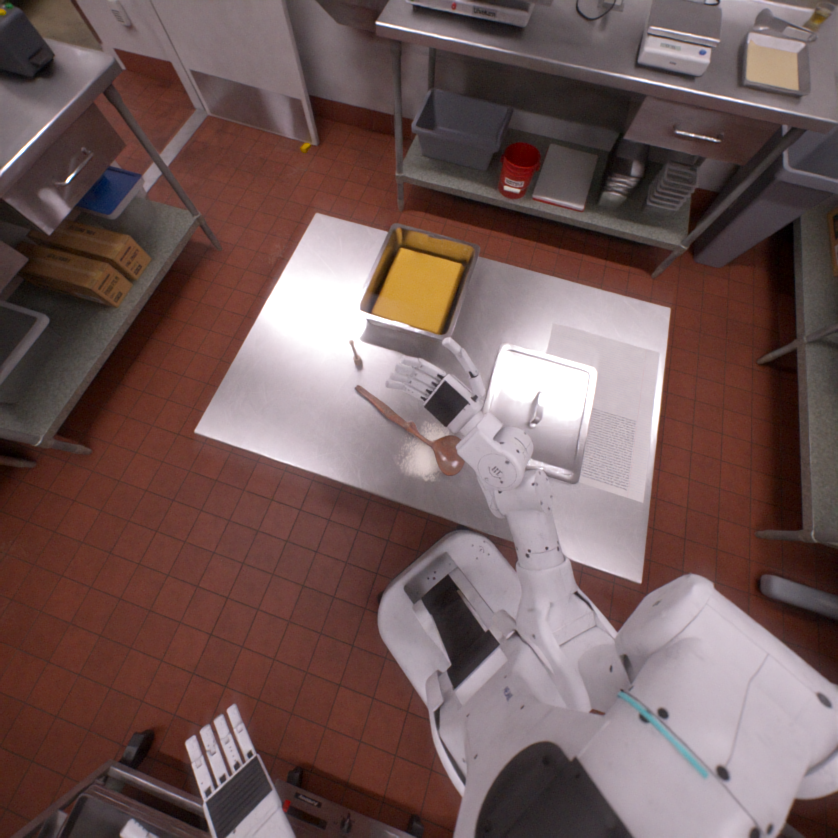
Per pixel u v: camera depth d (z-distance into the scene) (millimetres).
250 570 1542
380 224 2189
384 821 1279
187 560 1551
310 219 2193
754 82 1236
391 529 1606
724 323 1993
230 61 2082
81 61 1252
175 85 2586
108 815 1065
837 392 1588
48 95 1190
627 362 895
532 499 554
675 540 1610
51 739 1341
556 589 541
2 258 1166
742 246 1936
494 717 421
